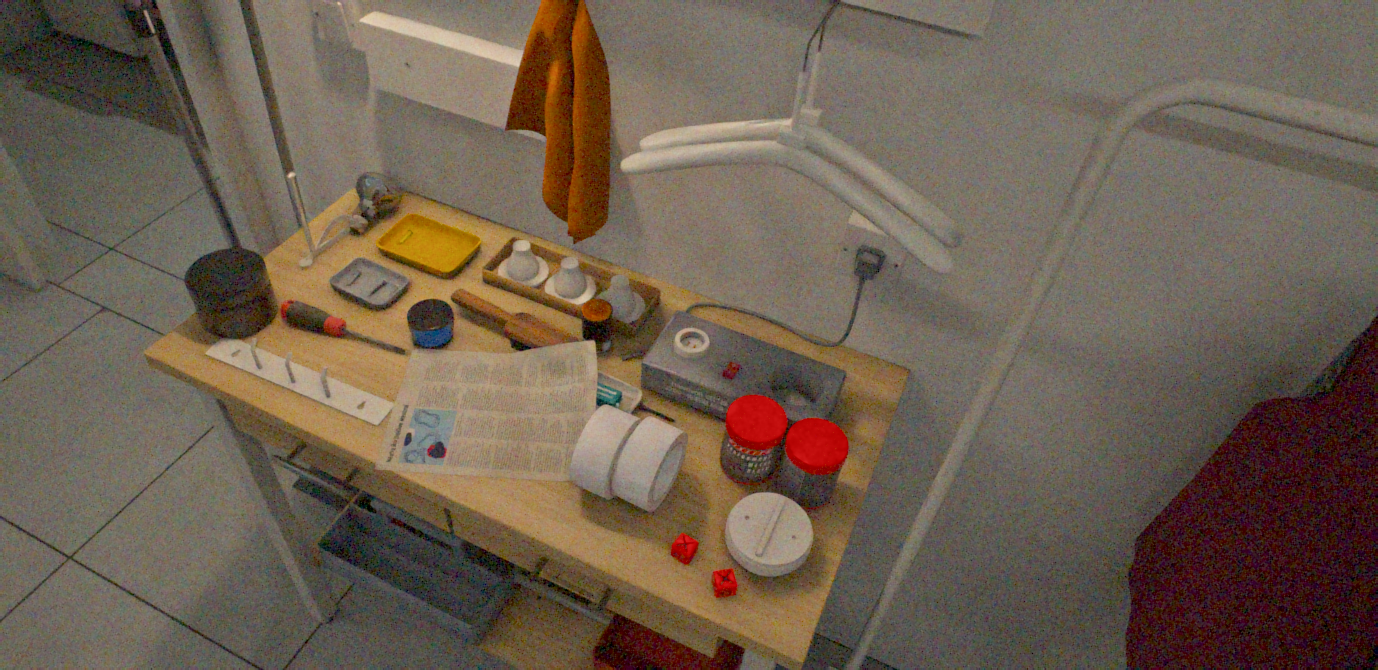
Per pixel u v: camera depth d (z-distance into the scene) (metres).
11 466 2.054
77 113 3.152
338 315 1.288
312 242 1.359
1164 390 1.109
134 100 3.235
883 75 1.007
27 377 2.252
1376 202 0.863
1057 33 0.894
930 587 1.589
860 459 1.149
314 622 1.822
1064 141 0.963
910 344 1.245
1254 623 0.787
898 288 1.192
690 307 1.330
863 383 1.248
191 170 2.938
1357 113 0.542
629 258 1.385
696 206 1.257
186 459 2.097
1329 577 0.697
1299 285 0.949
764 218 1.216
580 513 1.066
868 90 1.027
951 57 0.959
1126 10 0.853
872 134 1.061
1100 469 1.238
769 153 0.924
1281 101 0.552
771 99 1.092
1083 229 1.019
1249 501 0.886
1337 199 0.877
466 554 1.711
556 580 1.138
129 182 2.872
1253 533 0.855
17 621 1.785
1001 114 0.975
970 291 1.143
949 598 1.585
